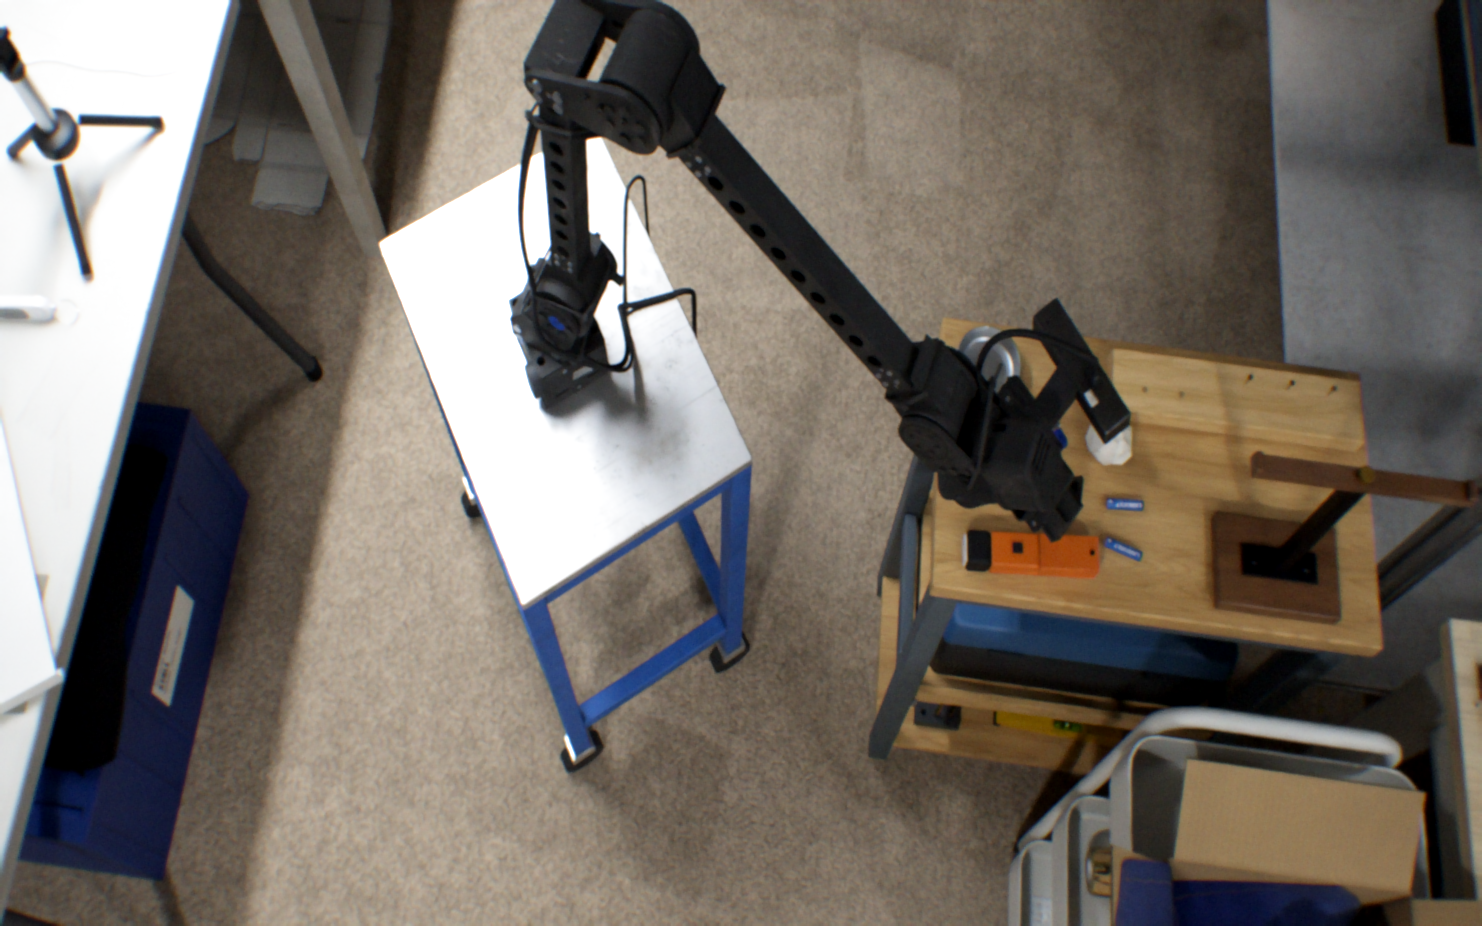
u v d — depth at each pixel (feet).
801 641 7.320
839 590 7.423
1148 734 4.795
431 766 7.049
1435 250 7.368
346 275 8.016
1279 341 8.005
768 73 8.573
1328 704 7.267
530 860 6.898
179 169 5.413
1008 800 7.055
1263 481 4.987
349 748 7.071
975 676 6.109
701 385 5.180
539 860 6.899
